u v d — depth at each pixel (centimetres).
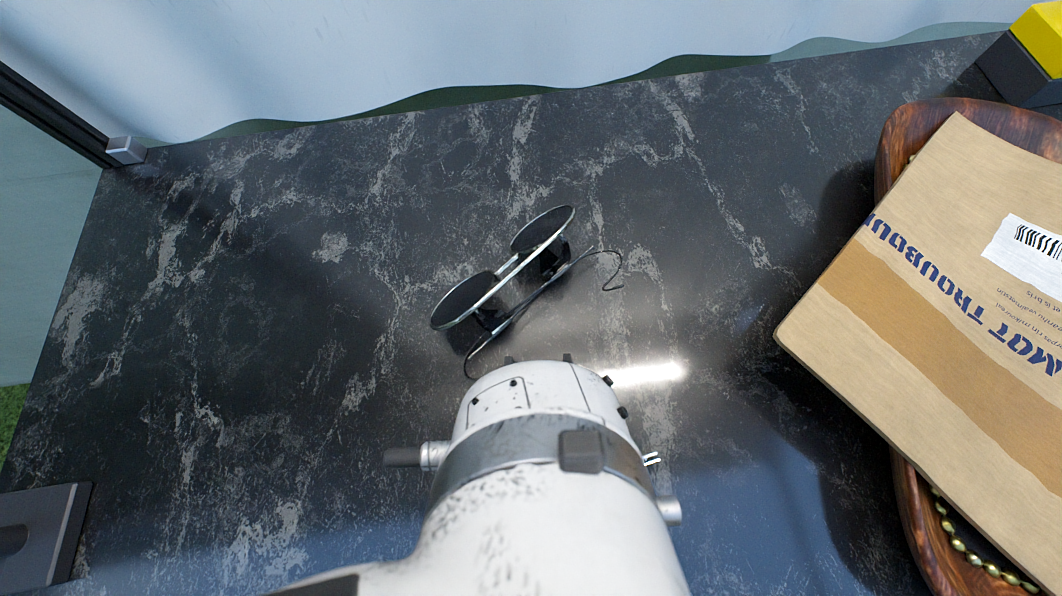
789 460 26.5
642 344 29.7
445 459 12.9
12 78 30.2
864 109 37.5
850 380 22.8
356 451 27.5
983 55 38.4
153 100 34.6
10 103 30.8
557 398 15.2
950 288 26.0
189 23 30.5
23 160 50.9
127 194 36.4
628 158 36.2
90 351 30.8
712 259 32.2
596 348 29.7
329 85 36.0
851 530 24.9
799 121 37.2
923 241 26.9
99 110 36.0
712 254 32.3
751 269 31.7
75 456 27.9
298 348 30.4
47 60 31.1
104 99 34.3
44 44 29.4
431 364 29.6
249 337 30.9
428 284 32.1
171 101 35.3
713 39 39.3
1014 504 21.9
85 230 35.0
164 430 28.4
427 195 35.3
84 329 31.5
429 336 30.4
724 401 28.0
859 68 39.5
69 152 50.8
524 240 29.7
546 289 31.6
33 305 82.4
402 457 15.7
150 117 35.7
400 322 30.9
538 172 35.9
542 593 7.7
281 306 31.7
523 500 9.6
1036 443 23.1
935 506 23.4
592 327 30.3
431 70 38.3
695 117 37.7
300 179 36.4
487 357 29.7
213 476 27.2
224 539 25.8
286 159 37.3
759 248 32.4
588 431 10.5
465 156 36.8
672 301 30.9
